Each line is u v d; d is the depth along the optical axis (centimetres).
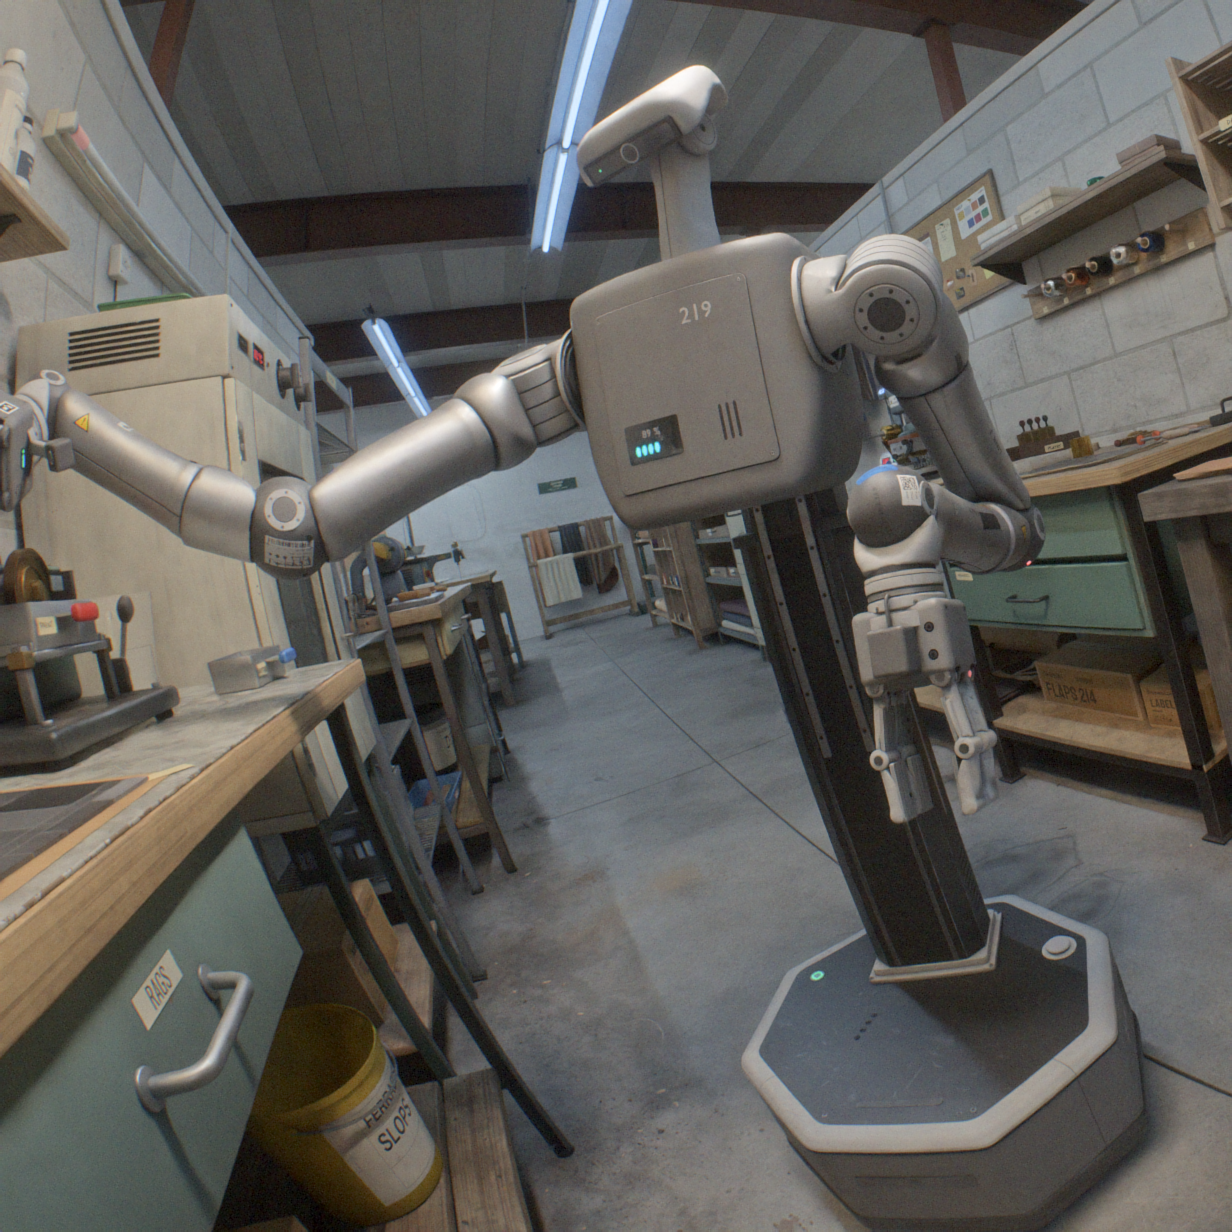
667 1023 91.5
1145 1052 78.6
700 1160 57.8
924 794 50.8
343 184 267.2
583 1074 73.1
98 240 64.3
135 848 10.6
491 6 213.5
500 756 224.7
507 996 92.0
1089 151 223.3
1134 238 214.5
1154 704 158.4
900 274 68.3
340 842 91.8
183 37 97.8
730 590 486.6
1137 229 213.3
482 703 235.6
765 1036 65.3
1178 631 138.8
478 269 427.7
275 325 194.2
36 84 35.9
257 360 79.5
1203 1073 71.8
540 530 674.7
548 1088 67.2
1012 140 248.3
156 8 110.6
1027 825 158.8
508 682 359.9
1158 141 185.5
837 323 68.9
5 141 25.0
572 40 203.6
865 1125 49.9
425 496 56.0
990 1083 55.8
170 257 93.3
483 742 226.3
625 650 499.0
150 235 82.4
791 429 67.4
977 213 264.2
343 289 367.4
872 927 78.3
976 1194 46.2
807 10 247.8
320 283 344.9
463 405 61.6
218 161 196.0
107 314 50.4
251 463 69.7
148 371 55.5
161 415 56.4
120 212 70.3
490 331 499.4
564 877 149.1
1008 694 201.1
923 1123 50.1
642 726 292.6
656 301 67.5
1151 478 144.8
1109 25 211.2
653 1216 44.3
